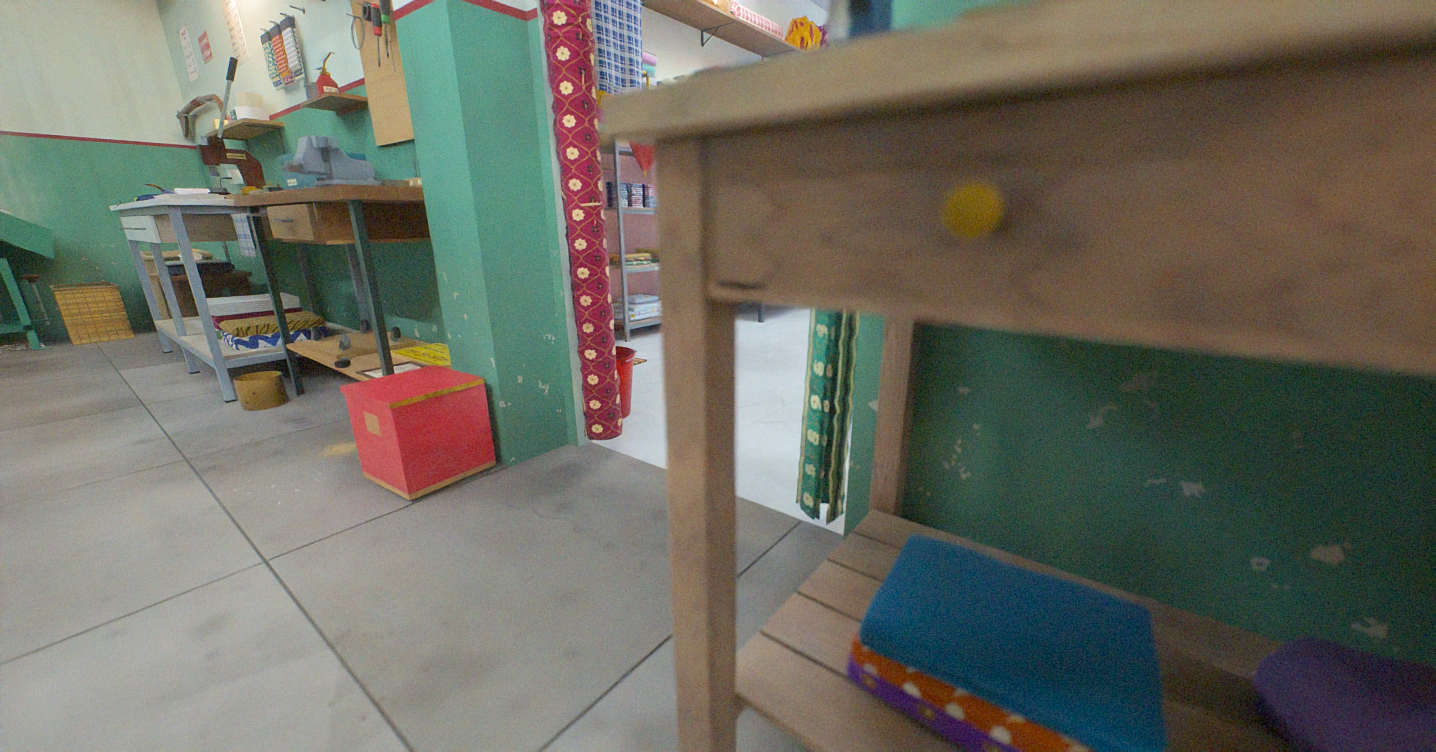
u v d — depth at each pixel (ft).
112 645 3.231
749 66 1.180
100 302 11.389
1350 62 0.744
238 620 3.430
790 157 1.289
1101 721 1.663
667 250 1.586
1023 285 1.053
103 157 12.108
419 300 7.628
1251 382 2.484
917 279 1.175
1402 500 2.282
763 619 3.419
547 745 2.617
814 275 1.326
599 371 5.562
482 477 5.333
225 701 2.850
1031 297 1.049
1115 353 2.776
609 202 10.863
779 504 4.802
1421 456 2.220
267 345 8.070
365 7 6.348
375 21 6.153
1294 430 2.434
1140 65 0.804
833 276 1.295
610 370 5.631
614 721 2.726
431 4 4.459
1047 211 1.000
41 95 11.298
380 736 2.652
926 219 1.134
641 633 3.307
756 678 2.271
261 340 7.994
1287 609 2.600
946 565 2.388
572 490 5.067
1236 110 0.821
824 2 16.483
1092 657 1.888
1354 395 2.295
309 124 8.539
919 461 3.579
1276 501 2.530
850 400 3.990
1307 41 0.698
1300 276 0.821
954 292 1.134
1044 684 1.779
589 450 5.950
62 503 4.872
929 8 2.916
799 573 3.863
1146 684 1.787
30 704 2.837
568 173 5.047
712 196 1.464
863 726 2.054
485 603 3.573
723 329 1.657
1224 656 2.375
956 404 3.339
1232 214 0.851
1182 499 2.750
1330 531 2.441
